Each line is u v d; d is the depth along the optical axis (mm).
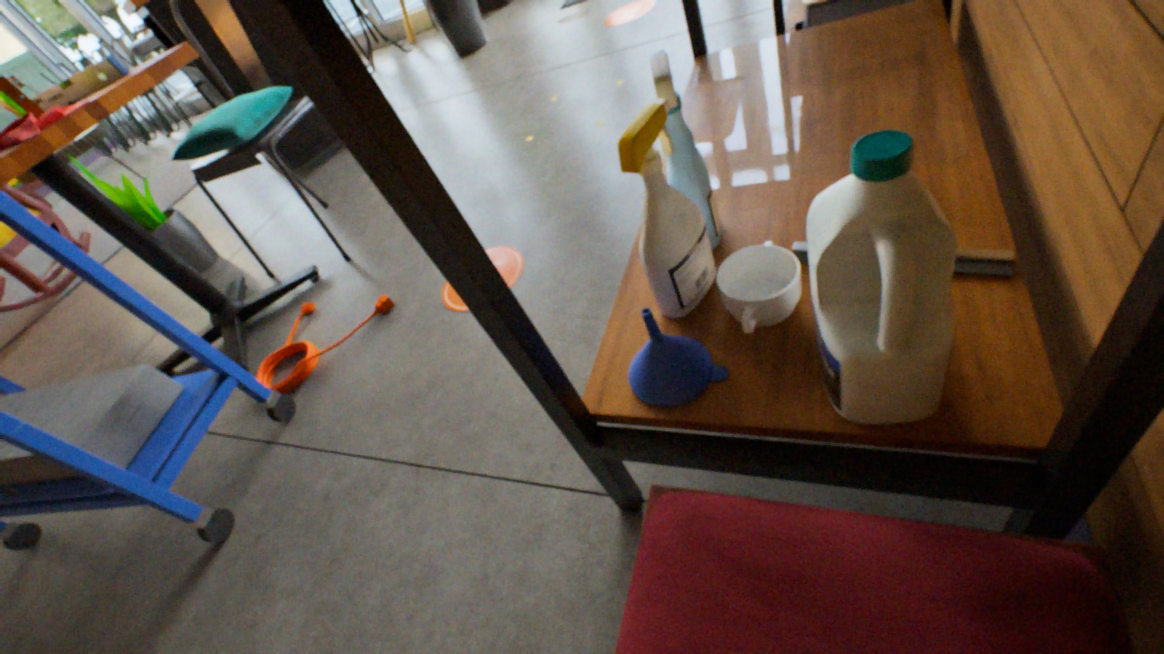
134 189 2168
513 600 830
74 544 1353
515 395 1125
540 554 865
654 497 603
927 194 419
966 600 399
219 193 3124
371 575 958
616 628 748
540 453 1000
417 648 836
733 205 885
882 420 544
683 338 692
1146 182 437
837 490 761
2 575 1379
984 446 508
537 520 908
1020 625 382
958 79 886
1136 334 324
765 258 719
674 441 659
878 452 560
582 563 829
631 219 1397
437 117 2561
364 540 1017
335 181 2490
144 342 2056
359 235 1976
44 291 2809
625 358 748
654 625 474
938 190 740
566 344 1172
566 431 686
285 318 1752
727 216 872
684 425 653
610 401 707
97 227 3683
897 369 479
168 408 1189
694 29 1287
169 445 1094
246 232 2476
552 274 1364
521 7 3420
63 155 3536
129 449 1104
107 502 1068
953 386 553
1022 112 734
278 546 1089
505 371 1187
